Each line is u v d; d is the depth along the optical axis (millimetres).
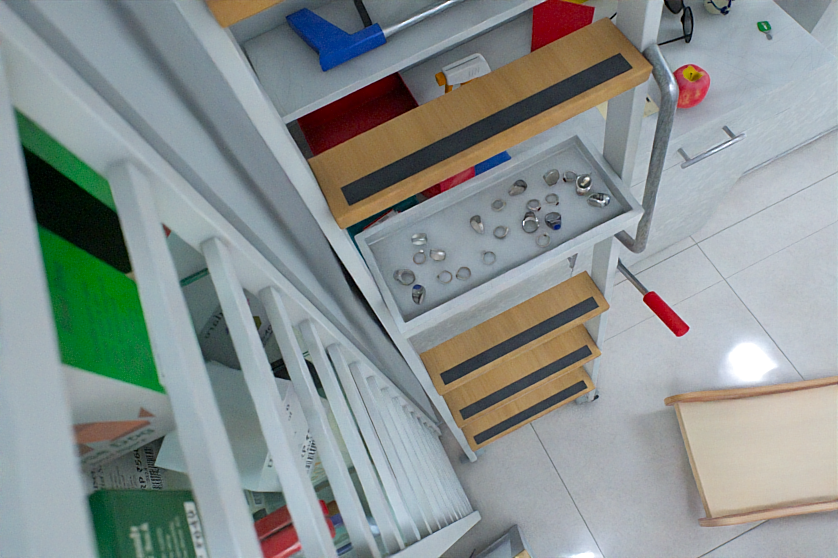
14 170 194
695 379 1686
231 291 375
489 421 1471
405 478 694
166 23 535
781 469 1523
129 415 357
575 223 776
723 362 1694
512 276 735
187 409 242
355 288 1156
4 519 132
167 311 262
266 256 498
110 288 348
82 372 286
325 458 422
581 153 817
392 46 923
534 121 573
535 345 1051
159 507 322
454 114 591
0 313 155
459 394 1270
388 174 572
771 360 1677
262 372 350
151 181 325
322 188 577
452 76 902
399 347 880
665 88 583
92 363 295
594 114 1098
